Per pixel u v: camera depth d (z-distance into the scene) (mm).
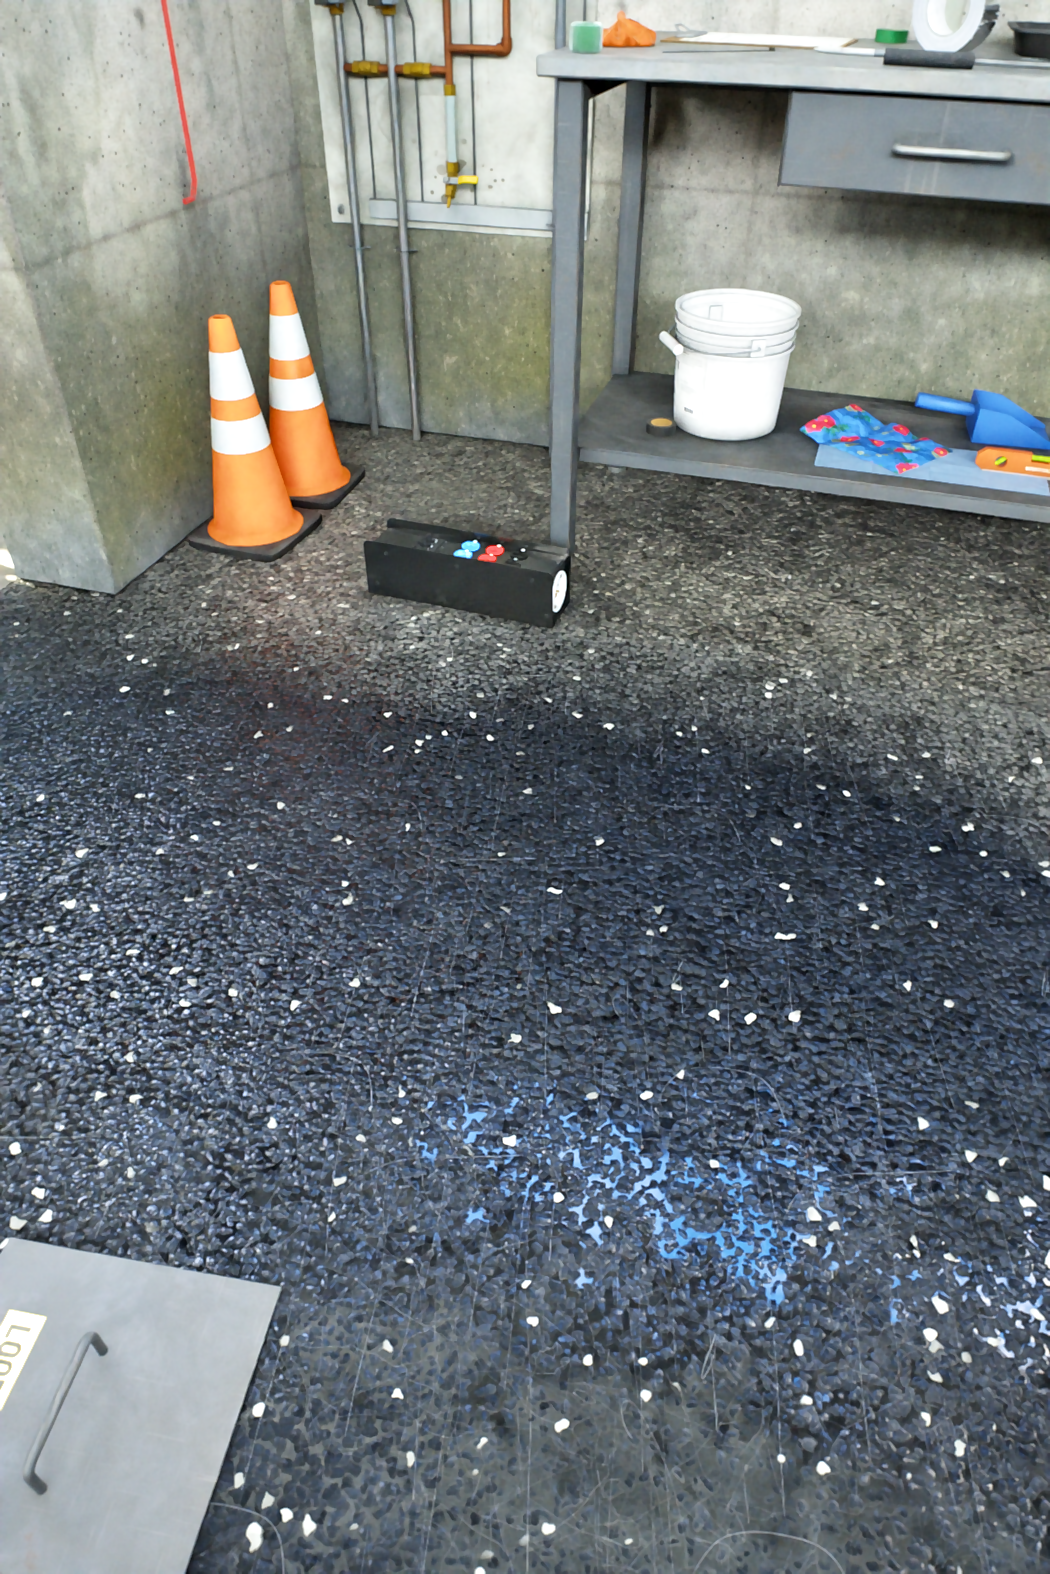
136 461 2065
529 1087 1219
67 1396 953
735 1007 1309
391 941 1392
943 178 1564
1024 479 1966
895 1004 1313
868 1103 1203
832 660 1920
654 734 1744
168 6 1878
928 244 2138
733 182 2175
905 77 1484
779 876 1488
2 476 1982
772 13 1973
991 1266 1055
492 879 1481
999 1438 933
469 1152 1154
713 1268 1055
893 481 1956
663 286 2347
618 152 2204
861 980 1343
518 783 1645
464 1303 1027
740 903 1447
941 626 2014
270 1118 1186
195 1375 969
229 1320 1008
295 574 2162
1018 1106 1199
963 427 2170
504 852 1524
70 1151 1151
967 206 2075
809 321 2301
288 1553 865
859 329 2281
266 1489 901
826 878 1485
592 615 2039
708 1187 1123
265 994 1322
